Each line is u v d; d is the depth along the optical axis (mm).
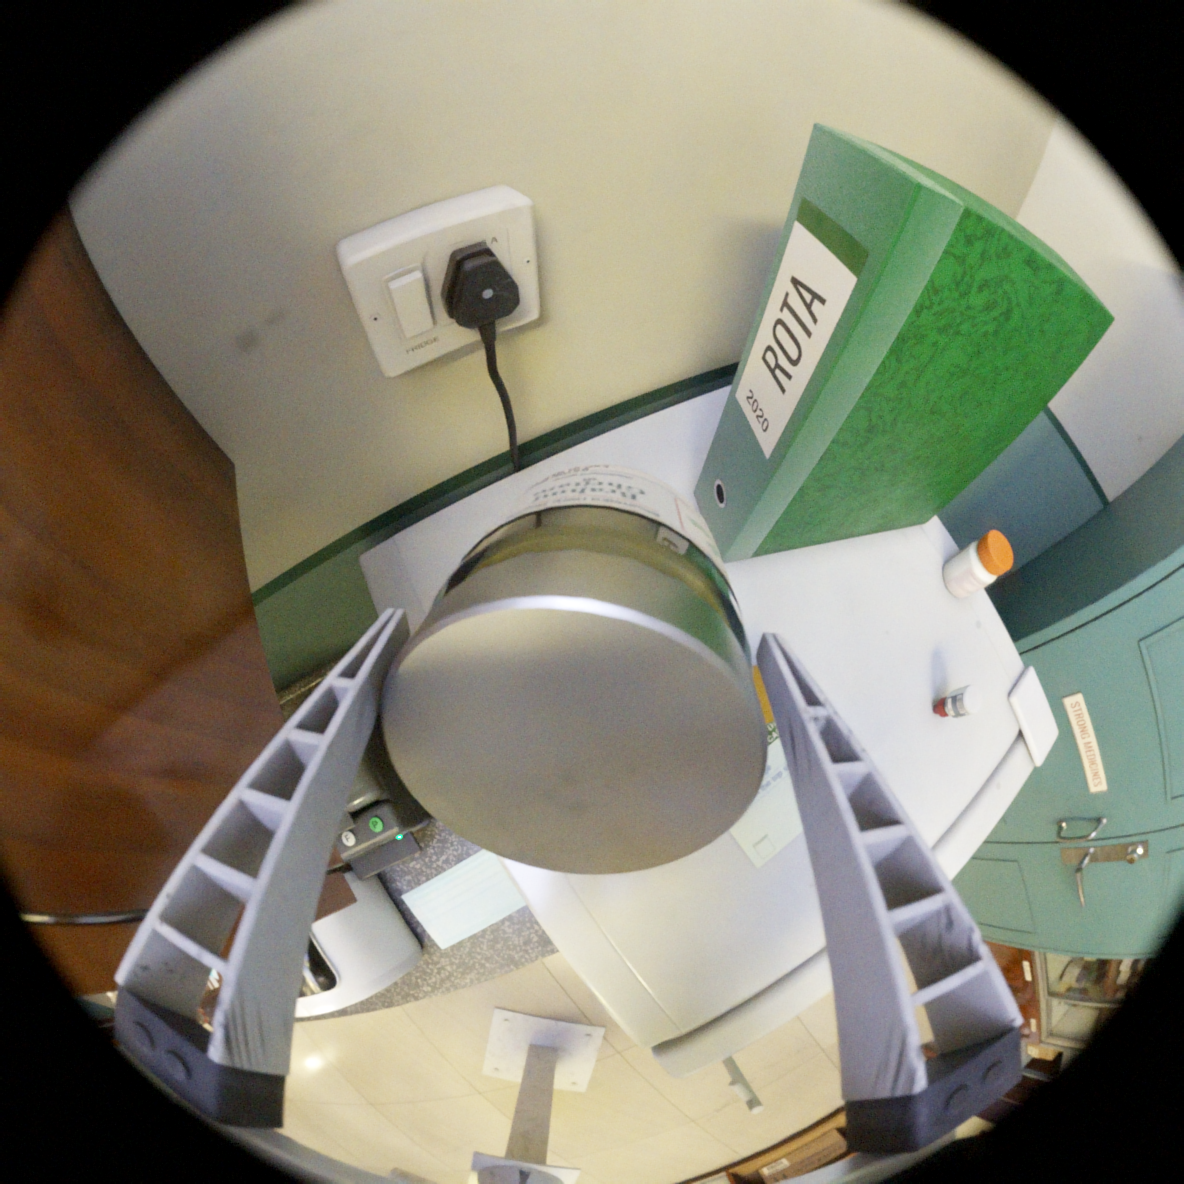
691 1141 815
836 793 60
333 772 61
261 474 281
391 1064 947
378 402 300
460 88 121
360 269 173
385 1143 674
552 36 102
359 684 73
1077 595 407
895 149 229
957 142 204
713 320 408
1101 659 344
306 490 325
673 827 84
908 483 313
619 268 302
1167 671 217
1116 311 268
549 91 143
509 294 215
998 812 312
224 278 146
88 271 61
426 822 548
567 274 287
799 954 274
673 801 80
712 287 363
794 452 245
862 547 403
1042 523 701
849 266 141
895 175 89
